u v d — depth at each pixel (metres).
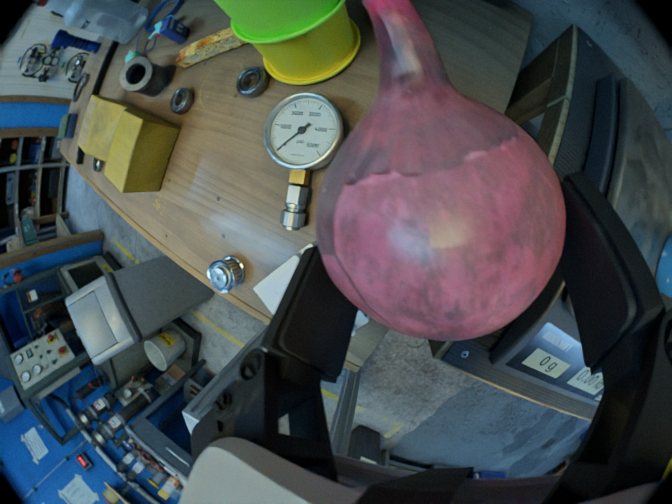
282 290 0.177
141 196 0.259
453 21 0.139
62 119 0.248
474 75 0.153
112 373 1.035
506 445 1.251
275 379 0.058
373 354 1.254
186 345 1.453
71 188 1.655
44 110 0.482
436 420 1.292
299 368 0.064
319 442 0.054
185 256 0.261
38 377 0.424
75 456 0.501
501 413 1.188
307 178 0.199
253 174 0.219
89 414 0.688
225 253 0.247
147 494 0.663
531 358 0.141
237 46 0.183
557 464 1.215
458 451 1.340
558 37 0.105
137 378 1.212
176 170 0.237
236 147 0.216
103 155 0.215
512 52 0.133
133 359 1.259
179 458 0.793
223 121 0.211
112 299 0.729
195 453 0.055
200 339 1.509
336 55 0.158
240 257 0.243
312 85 0.187
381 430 1.401
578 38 0.073
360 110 0.185
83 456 0.546
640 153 0.058
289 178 0.194
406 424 1.347
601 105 0.082
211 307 1.418
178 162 0.234
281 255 0.233
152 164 0.213
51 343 0.632
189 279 1.223
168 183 0.243
